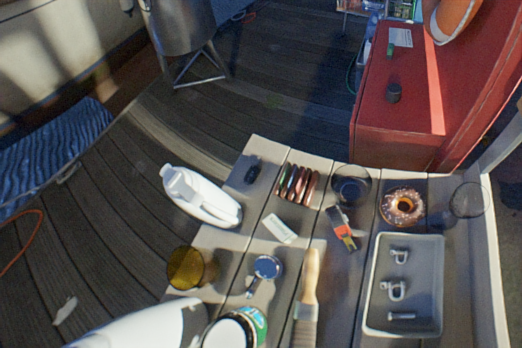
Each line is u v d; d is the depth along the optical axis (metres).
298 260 0.195
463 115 0.443
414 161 0.635
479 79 0.409
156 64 1.854
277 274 0.145
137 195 0.388
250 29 2.268
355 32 2.513
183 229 0.390
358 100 0.655
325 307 0.112
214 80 1.485
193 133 0.985
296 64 1.888
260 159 0.395
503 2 0.365
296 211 0.303
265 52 1.962
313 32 2.407
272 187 0.345
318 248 0.231
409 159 0.631
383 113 0.614
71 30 0.502
